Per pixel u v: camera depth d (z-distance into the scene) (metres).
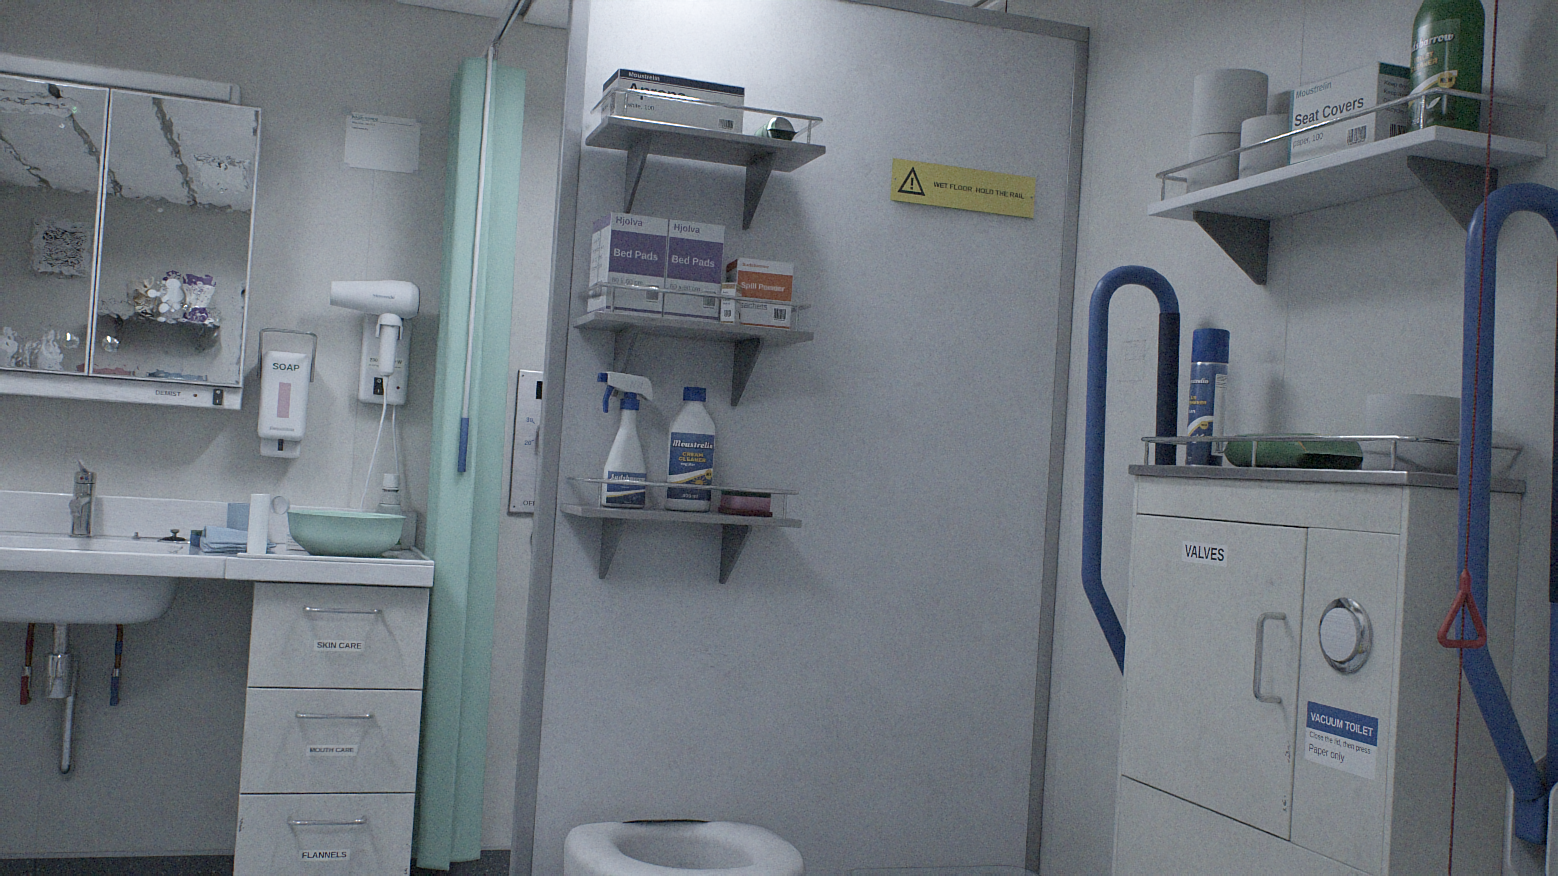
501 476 3.373
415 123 3.542
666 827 2.575
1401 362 2.028
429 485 3.431
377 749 3.050
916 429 2.792
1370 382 2.084
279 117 3.446
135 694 3.347
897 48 2.781
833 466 2.739
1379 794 1.774
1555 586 1.689
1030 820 2.862
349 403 3.495
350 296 3.371
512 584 3.615
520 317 3.622
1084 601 2.778
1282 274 2.286
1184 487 2.200
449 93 3.569
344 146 3.492
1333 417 2.152
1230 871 2.034
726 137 2.472
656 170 2.634
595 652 2.598
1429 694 1.770
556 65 3.651
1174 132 2.598
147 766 3.355
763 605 2.696
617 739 2.610
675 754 2.644
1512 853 1.702
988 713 2.839
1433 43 1.847
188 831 3.382
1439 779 1.775
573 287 2.587
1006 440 2.851
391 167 3.524
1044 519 2.877
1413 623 1.763
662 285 2.473
